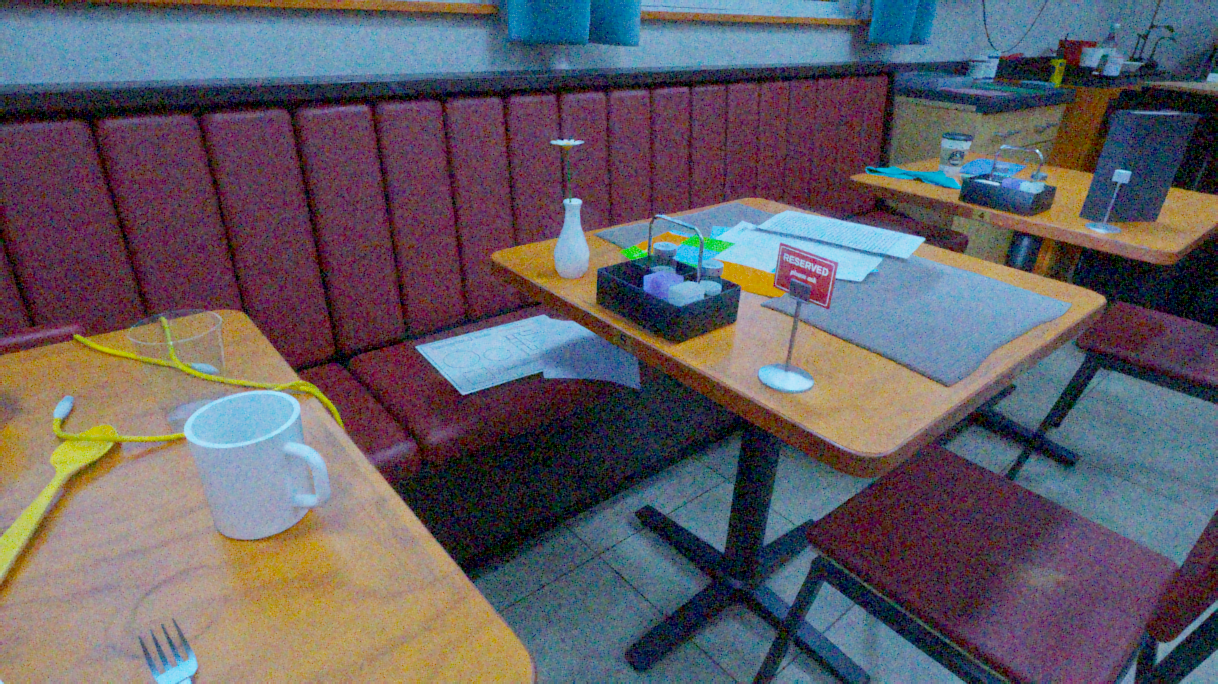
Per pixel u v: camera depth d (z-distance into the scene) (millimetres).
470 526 1388
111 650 453
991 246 2965
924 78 2558
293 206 1309
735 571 1415
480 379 1367
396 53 1440
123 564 520
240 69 1267
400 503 596
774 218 1452
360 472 632
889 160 2721
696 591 1487
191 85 1142
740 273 1143
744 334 936
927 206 1719
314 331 1397
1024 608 897
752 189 2201
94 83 1112
